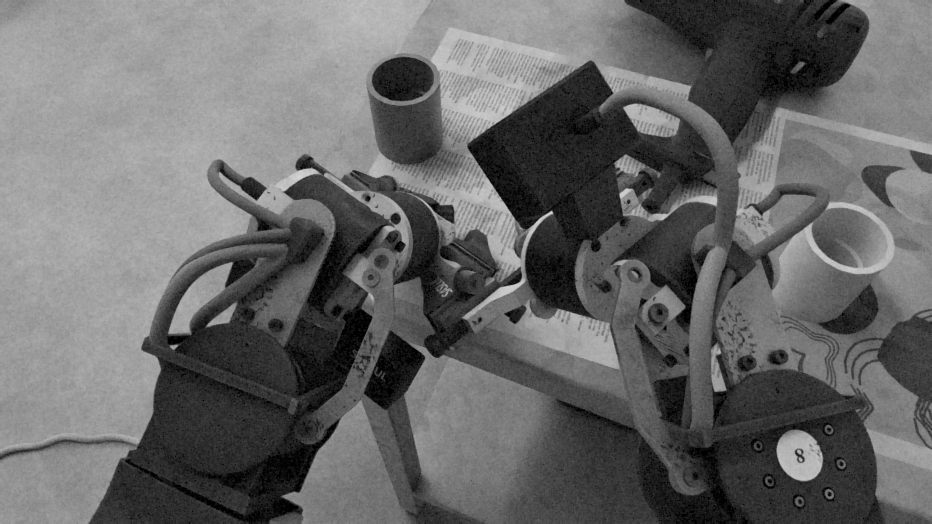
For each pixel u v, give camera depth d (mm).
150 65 1946
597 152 328
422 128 568
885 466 464
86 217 1675
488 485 1145
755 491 252
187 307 1545
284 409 299
